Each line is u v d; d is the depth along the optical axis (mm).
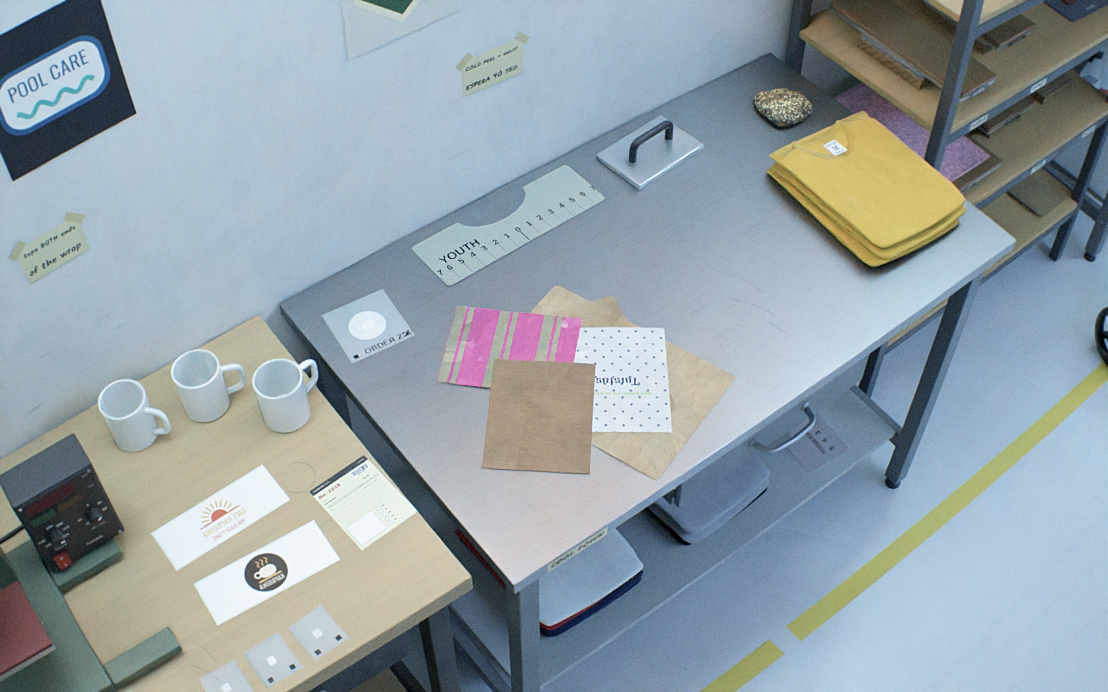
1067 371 3213
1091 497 2959
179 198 1934
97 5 1605
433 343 2174
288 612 1850
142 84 1746
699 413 2075
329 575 1890
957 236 2332
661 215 2364
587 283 2258
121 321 2021
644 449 2032
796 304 2225
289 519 1953
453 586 1880
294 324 2209
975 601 2789
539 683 2313
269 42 1847
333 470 2011
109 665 1755
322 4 1863
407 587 1878
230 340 2181
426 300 2235
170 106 1806
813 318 2204
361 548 1920
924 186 2340
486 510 1964
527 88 2286
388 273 2277
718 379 2119
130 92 1741
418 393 2107
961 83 2339
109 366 2067
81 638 1775
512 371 2129
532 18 2171
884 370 3222
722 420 2068
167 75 1765
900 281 2259
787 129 2520
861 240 2273
